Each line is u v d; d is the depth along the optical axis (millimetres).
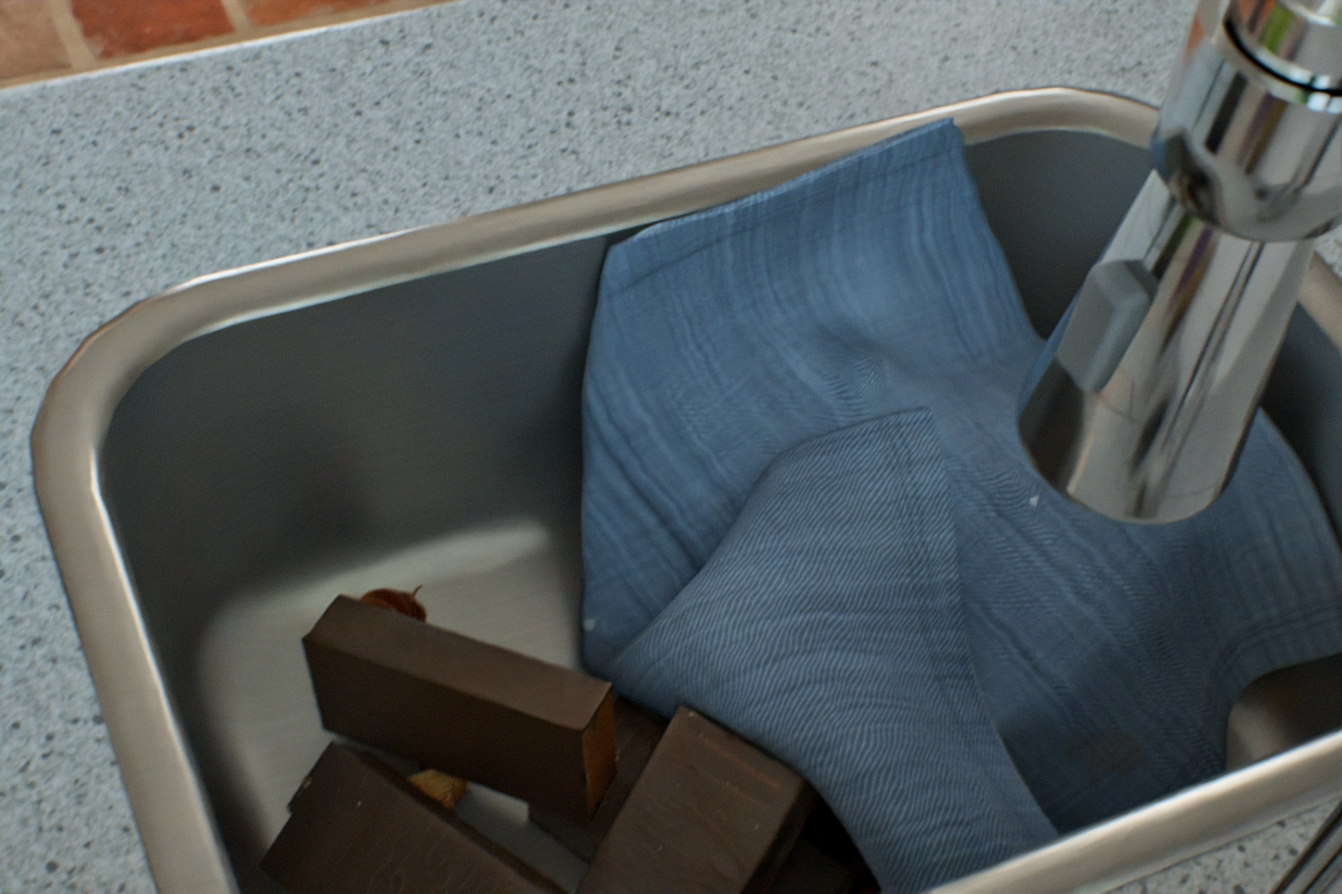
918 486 705
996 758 671
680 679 660
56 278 633
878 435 713
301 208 665
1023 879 535
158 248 646
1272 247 375
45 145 670
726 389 729
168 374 627
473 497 756
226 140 681
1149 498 425
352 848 639
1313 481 711
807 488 698
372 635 663
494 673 649
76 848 511
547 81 720
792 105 727
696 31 747
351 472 714
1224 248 376
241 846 673
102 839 514
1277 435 706
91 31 2031
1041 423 432
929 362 745
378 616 669
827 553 683
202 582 711
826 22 760
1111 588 682
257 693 717
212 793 679
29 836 512
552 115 709
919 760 632
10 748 527
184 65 703
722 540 693
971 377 750
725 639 654
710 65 736
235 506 698
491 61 723
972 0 779
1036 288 803
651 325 703
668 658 663
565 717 635
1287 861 550
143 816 517
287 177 673
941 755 644
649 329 704
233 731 704
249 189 668
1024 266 794
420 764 687
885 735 634
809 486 699
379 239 657
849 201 712
